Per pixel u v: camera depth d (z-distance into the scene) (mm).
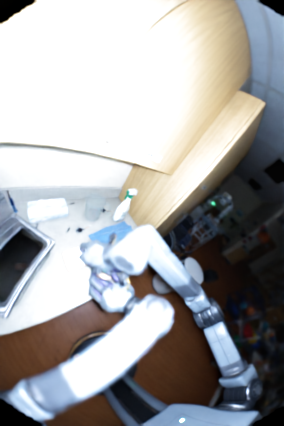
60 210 474
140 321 134
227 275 2605
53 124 130
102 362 65
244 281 2759
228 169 657
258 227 2456
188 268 1043
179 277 268
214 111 311
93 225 594
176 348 767
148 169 669
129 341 101
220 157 387
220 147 377
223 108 317
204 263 2420
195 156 462
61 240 425
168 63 120
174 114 259
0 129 63
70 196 605
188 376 439
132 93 162
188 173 500
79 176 563
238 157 573
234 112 292
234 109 287
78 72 81
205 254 2755
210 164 422
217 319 227
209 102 263
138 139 278
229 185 4753
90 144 213
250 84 454
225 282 2299
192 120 310
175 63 122
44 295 239
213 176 535
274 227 3339
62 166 449
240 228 3726
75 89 104
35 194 425
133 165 759
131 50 80
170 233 1543
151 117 237
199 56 107
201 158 444
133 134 256
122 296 232
